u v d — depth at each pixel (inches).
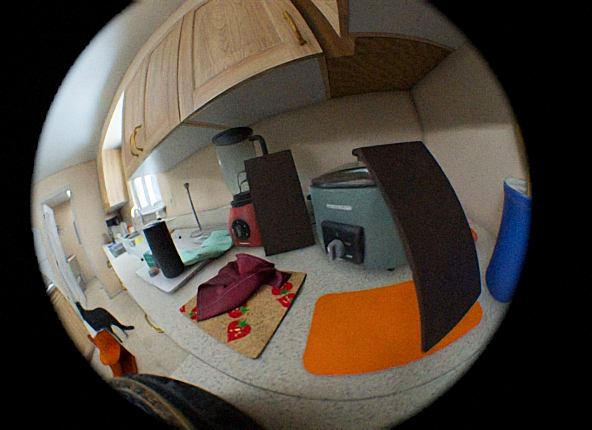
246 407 2.24
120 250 34.12
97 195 54.23
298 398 2.75
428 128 14.48
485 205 5.54
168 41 12.15
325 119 21.76
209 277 14.22
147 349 23.29
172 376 3.12
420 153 6.68
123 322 31.77
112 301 44.19
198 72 12.69
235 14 8.50
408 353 2.90
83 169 40.83
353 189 8.88
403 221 5.28
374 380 2.54
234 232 17.57
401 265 8.22
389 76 11.87
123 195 52.56
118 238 52.02
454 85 5.07
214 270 15.49
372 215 8.38
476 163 6.31
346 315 6.93
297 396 2.88
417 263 4.38
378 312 6.21
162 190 40.65
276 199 16.81
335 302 8.18
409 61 7.43
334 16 4.52
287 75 12.22
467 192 8.75
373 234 8.64
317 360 4.67
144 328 33.51
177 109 14.89
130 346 20.34
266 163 17.16
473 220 7.73
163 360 21.42
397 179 6.18
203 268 16.26
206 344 6.26
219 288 11.56
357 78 13.47
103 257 52.11
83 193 42.02
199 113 15.13
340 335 5.76
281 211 16.70
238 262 14.33
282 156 17.20
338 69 11.58
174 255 14.27
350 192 8.99
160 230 13.23
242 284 10.80
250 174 17.10
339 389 2.77
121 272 16.42
